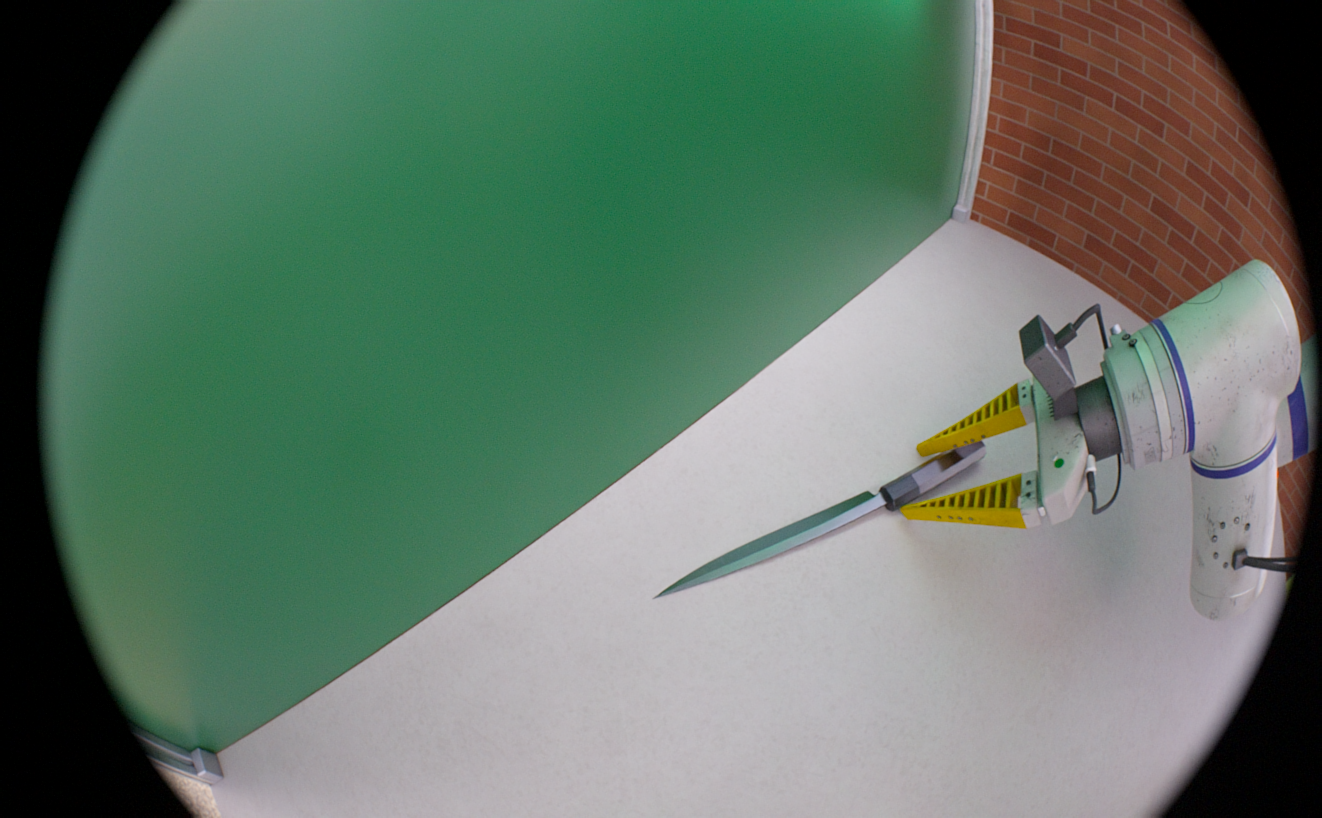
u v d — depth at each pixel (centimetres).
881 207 50.1
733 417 43.2
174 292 7.1
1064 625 21.1
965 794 13.9
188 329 8.5
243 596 14.0
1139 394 13.8
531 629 28.6
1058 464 19.1
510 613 29.6
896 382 44.7
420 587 26.9
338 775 15.1
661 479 38.5
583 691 25.0
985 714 18.5
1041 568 25.8
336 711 20.1
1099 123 60.9
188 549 10.0
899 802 15.4
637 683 25.4
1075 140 74.0
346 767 16.1
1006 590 25.5
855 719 21.4
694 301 33.6
